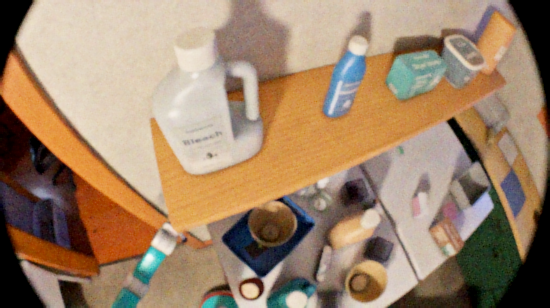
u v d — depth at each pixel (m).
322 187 1.001
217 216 0.448
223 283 1.658
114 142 0.550
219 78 0.315
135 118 0.524
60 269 1.200
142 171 0.705
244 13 0.425
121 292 0.525
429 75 0.543
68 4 0.237
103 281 1.538
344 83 0.459
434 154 1.124
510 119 1.306
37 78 0.295
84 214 1.819
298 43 0.546
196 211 0.446
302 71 0.630
